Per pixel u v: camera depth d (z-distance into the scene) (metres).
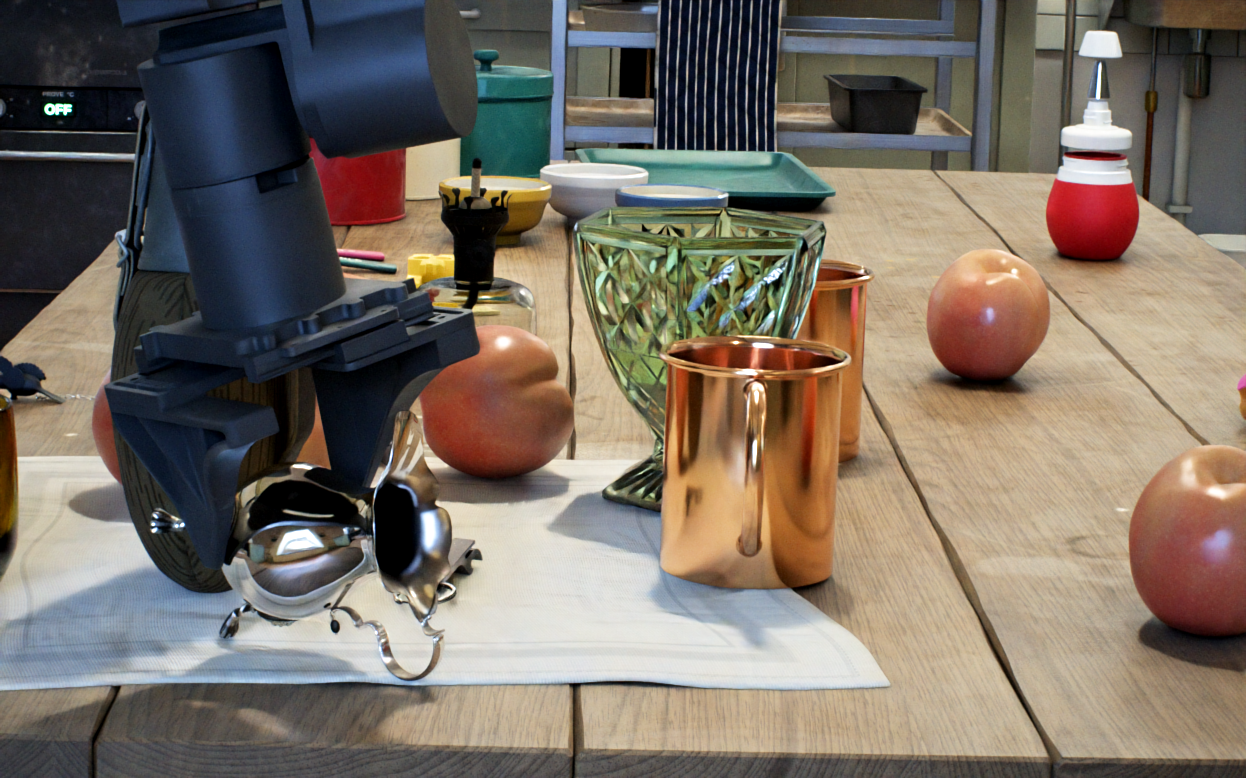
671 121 4.004
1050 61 6.333
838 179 2.755
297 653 1.183
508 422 1.455
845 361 1.301
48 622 1.215
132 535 1.362
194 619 1.226
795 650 1.207
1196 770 1.082
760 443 1.235
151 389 1.108
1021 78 5.738
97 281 2.069
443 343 1.104
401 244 2.278
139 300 1.223
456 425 1.461
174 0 1.052
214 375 1.103
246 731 1.085
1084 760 1.081
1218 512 1.216
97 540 1.351
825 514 1.308
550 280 2.126
